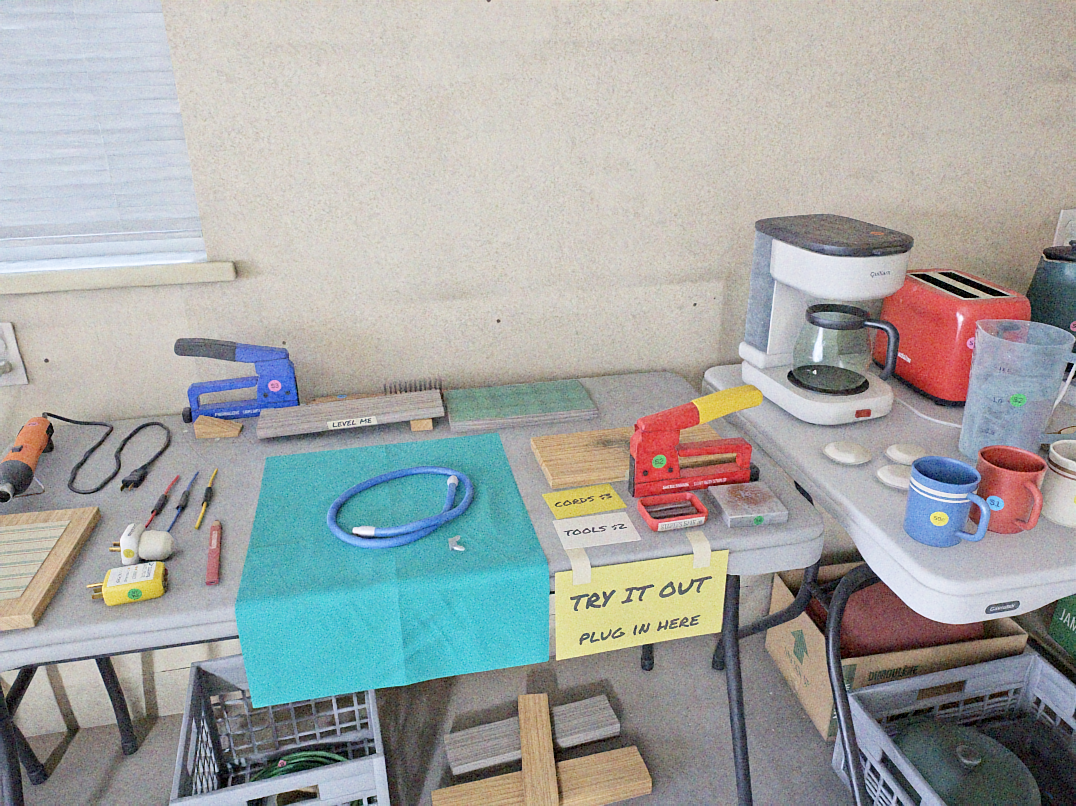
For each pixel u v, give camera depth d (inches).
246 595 37.83
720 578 42.23
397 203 56.46
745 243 63.15
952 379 55.54
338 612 38.15
